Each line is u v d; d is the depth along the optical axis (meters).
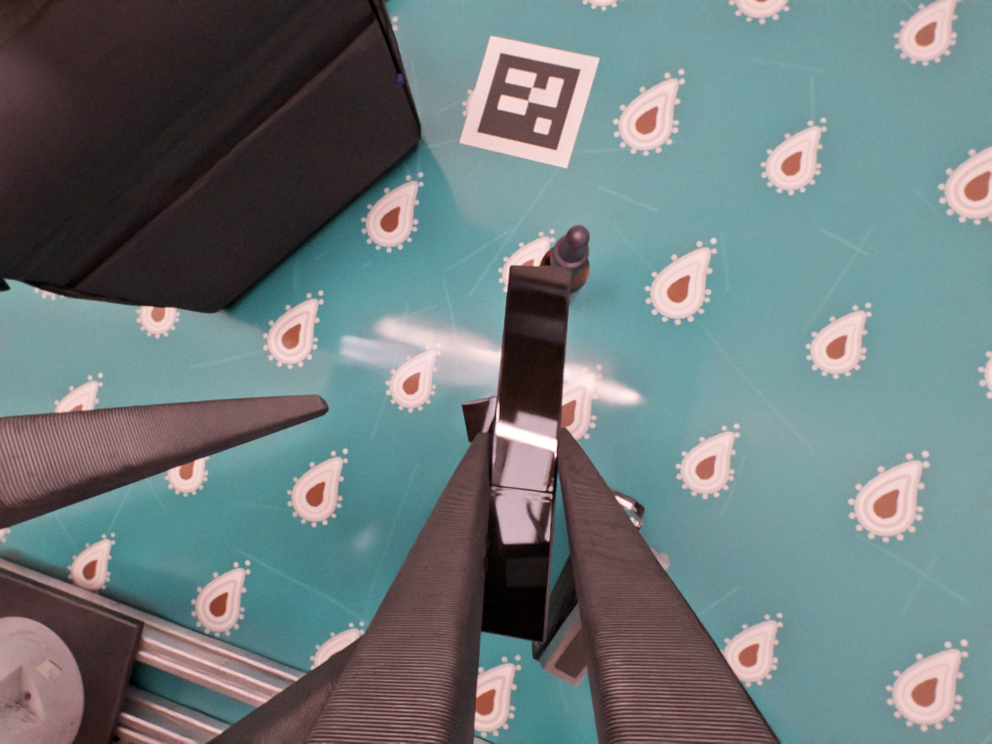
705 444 0.249
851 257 0.242
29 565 0.296
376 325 0.272
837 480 0.240
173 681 0.283
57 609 0.264
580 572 0.061
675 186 0.253
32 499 0.050
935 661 0.233
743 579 0.245
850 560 0.239
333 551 0.272
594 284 0.257
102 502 0.291
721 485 0.247
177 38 0.126
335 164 0.223
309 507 0.275
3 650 0.242
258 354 0.281
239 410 0.067
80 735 0.260
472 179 0.267
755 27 0.250
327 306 0.276
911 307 0.238
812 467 0.242
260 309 0.281
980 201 0.235
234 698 0.278
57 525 0.295
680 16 0.255
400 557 0.267
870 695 0.236
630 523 0.067
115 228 0.172
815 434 0.242
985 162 0.235
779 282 0.246
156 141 0.151
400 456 0.269
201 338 0.285
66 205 0.147
